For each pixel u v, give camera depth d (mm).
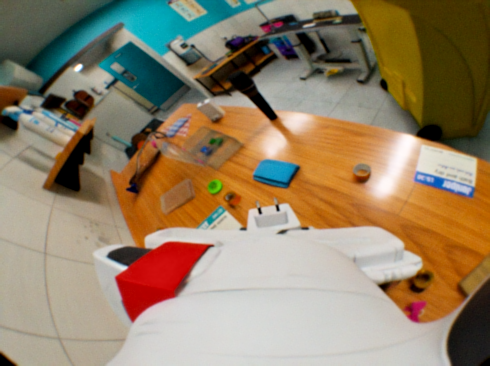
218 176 516
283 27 1554
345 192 325
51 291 140
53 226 283
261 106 477
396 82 968
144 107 4325
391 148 315
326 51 2096
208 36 2363
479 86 435
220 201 464
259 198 413
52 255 213
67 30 1049
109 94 1378
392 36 607
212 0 1910
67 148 374
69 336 83
